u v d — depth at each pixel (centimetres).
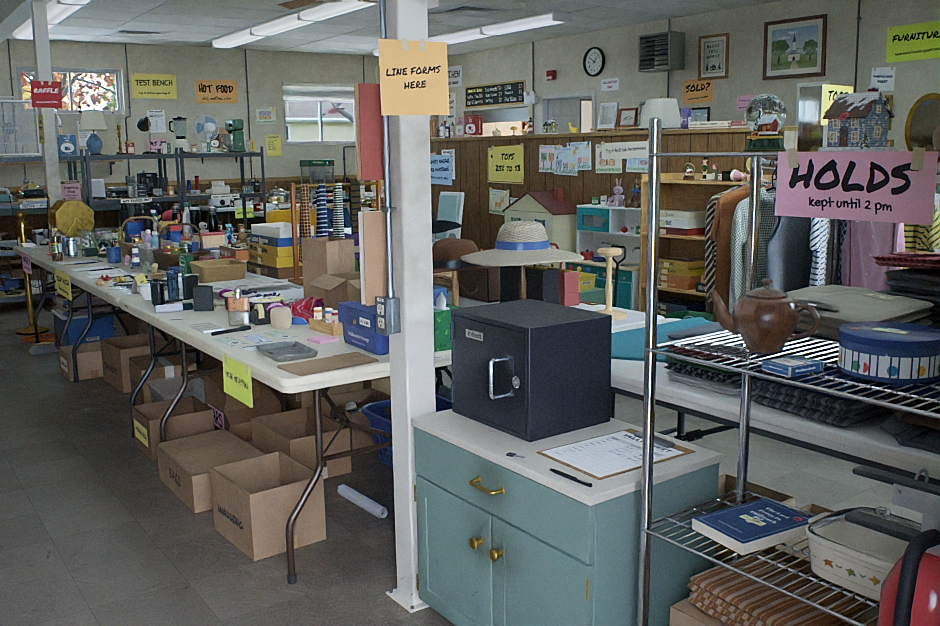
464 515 231.3
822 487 352.1
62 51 1010.4
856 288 218.7
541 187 727.6
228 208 1075.8
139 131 1074.9
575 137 687.4
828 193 143.4
